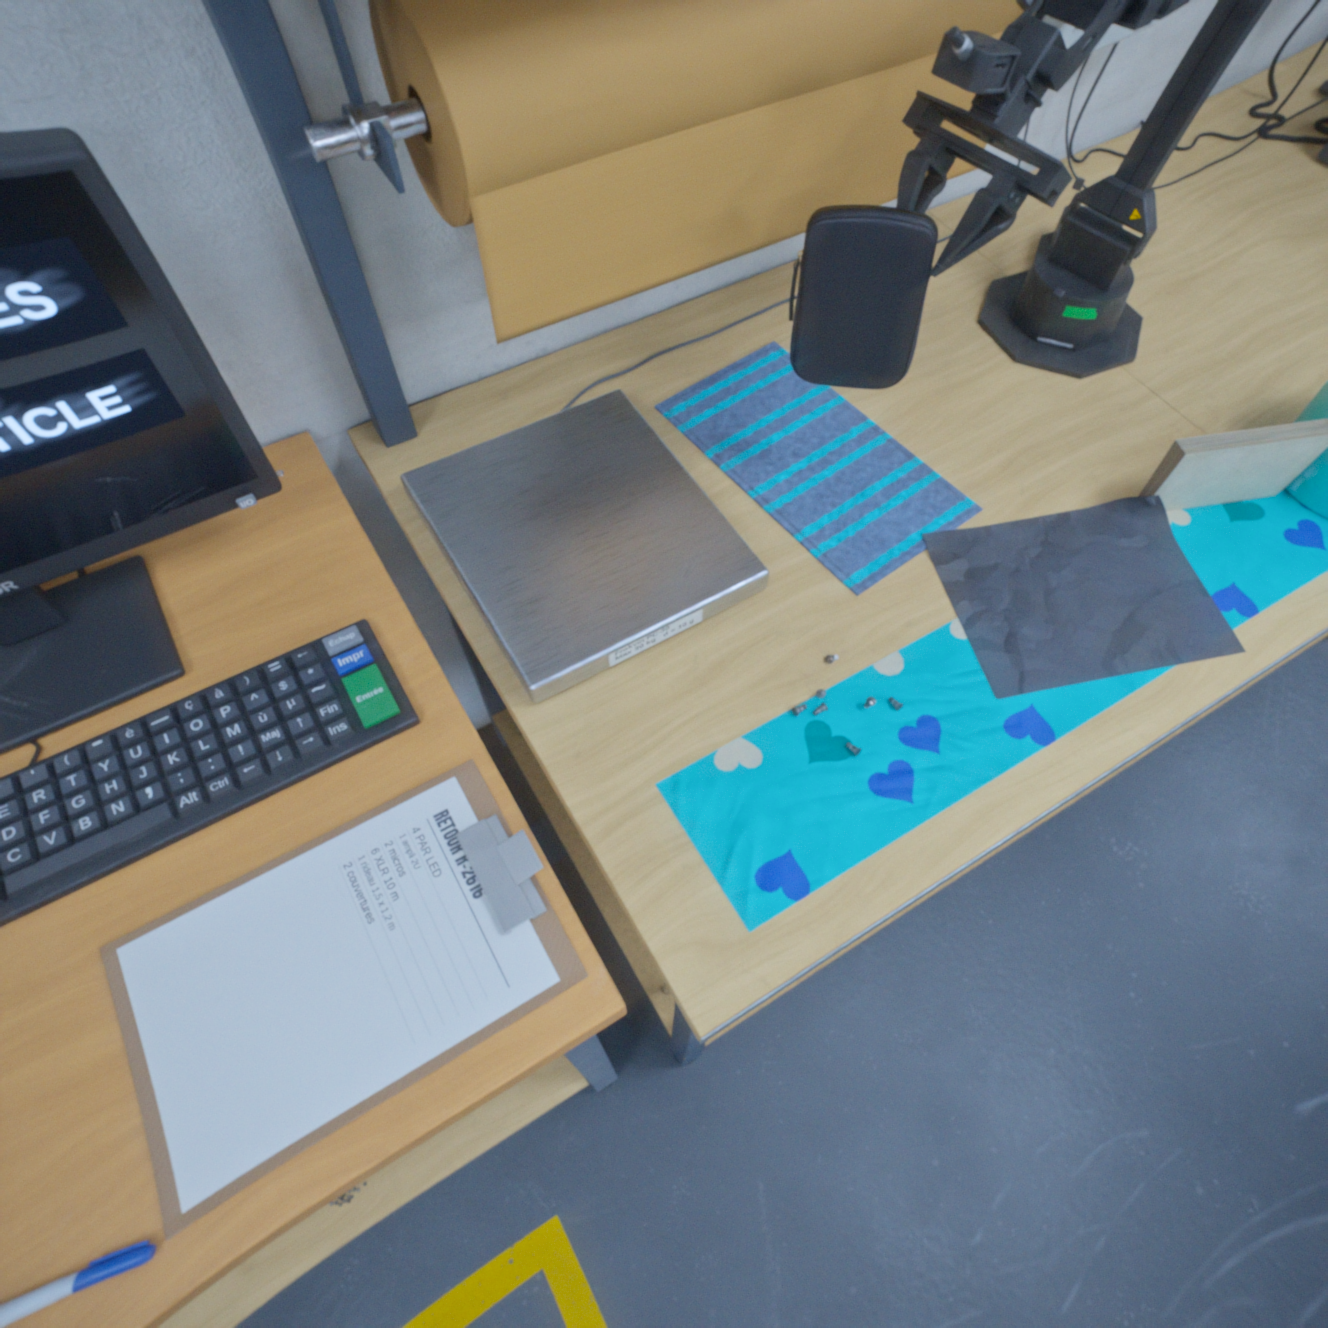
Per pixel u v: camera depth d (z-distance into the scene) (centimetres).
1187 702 88.6
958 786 83.2
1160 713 87.9
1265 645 92.3
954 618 93.2
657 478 96.6
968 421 108.3
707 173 79.7
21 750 80.9
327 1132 65.4
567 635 85.8
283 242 85.9
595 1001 70.8
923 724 86.5
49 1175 64.5
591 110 68.9
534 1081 128.5
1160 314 119.5
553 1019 70.1
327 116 79.6
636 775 83.1
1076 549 98.2
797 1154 143.6
